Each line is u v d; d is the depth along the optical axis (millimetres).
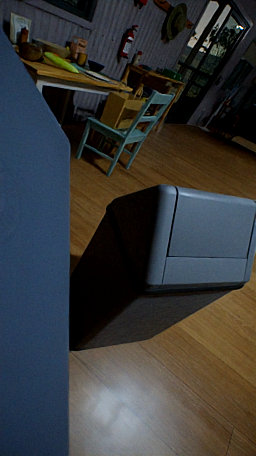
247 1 3635
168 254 543
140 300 603
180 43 3274
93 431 775
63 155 116
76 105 2816
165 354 1062
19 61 89
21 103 85
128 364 974
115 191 2023
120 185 2136
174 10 2701
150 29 2733
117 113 1871
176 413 898
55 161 104
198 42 11618
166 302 665
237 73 5548
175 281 560
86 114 3028
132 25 2459
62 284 82
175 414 894
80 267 982
